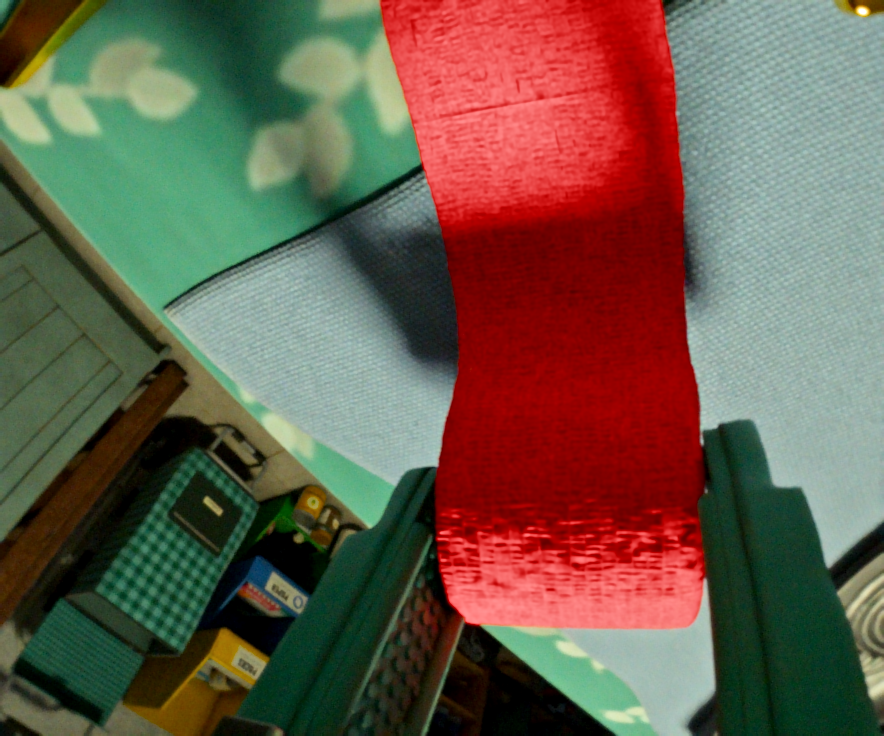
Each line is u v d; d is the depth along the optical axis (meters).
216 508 1.407
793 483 0.143
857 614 0.163
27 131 0.124
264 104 0.111
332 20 0.098
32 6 0.094
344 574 0.096
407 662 0.093
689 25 0.085
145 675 1.350
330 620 0.085
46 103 0.118
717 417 0.135
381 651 0.087
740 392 0.129
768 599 0.060
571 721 2.491
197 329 0.153
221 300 0.145
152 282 0.147
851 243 0.101
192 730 1.427
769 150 0.094
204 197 0.128
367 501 0.186
